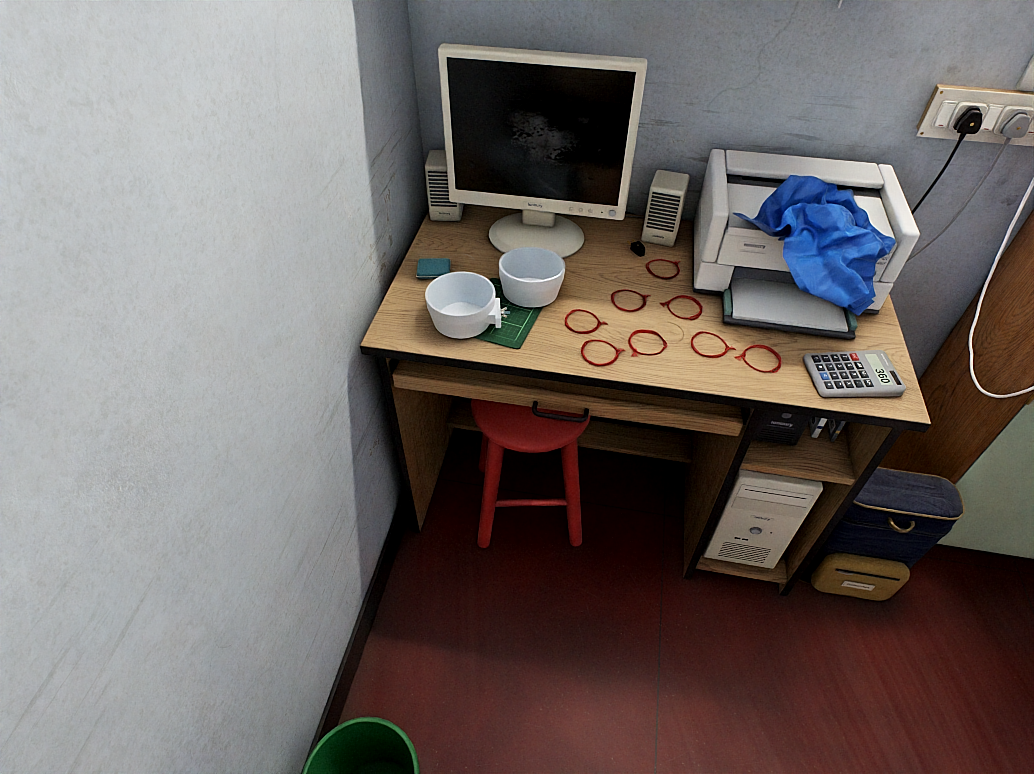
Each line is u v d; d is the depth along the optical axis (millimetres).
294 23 882
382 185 1287
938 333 1608
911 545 1478
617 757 1404
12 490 546
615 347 1201
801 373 1161
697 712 1466
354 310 1235
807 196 1139
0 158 495
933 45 1171
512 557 1726
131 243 641
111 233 614
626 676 1519
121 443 667
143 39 620
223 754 971
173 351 728
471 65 1167
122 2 589
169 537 768
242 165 809
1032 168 1290
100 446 638
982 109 1196
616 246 1424
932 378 1637
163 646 786
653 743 1423
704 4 1191
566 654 1553
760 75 1260
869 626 1603
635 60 1121
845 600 1649
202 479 818
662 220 1379
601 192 1299
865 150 1325
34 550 577
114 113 598
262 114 836
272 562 1042
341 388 1225
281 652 1124
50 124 534
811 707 1475
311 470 1142
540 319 1257
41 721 613
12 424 538
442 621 1606
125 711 732
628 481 1893
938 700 1486
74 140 559
